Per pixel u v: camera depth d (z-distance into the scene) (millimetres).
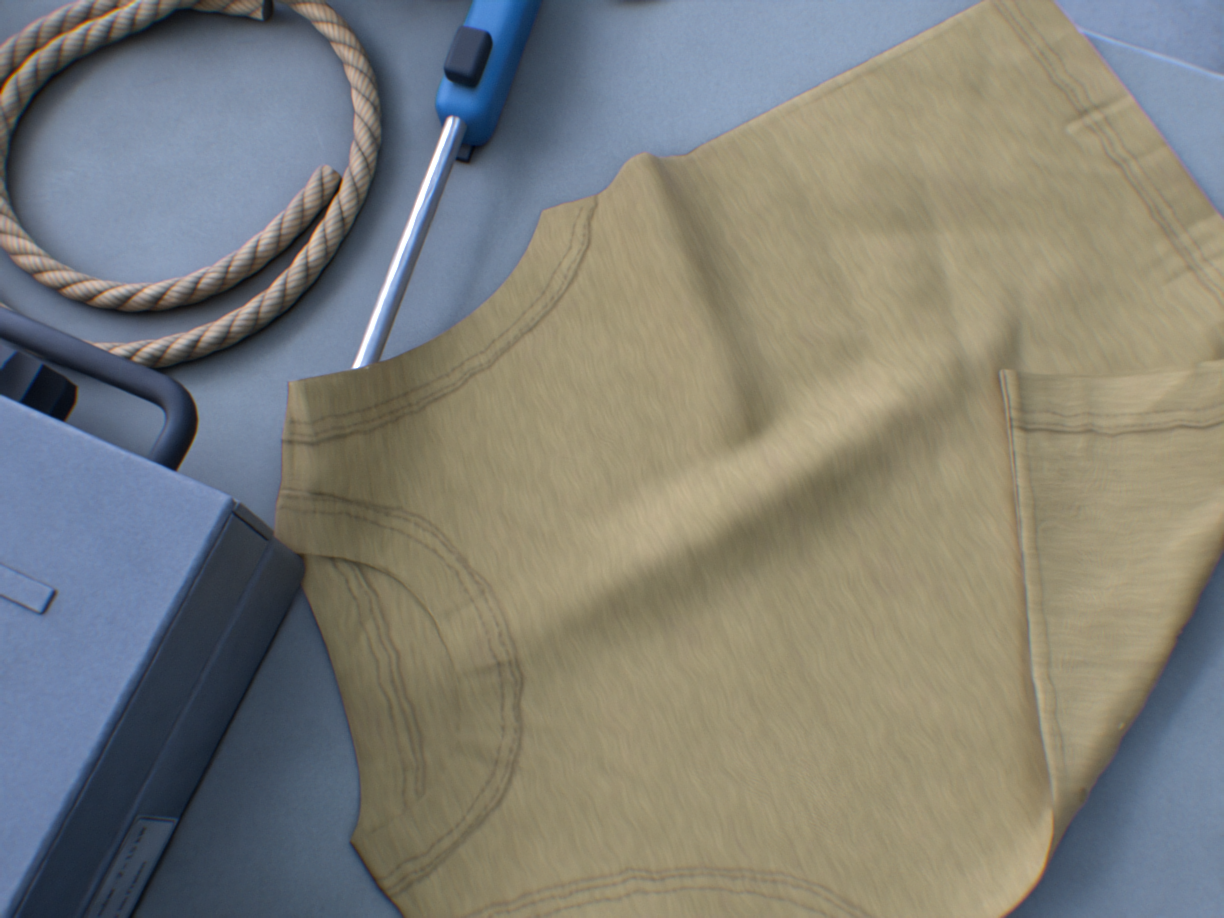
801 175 524
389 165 536
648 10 552
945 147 524
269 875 455
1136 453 480
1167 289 500
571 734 462
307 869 455
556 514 486
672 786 456
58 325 522
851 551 477
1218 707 457
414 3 559
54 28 552
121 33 552
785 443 486
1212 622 466
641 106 539
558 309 511
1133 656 451
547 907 440
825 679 464
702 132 534
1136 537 469
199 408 508
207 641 415
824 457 477
